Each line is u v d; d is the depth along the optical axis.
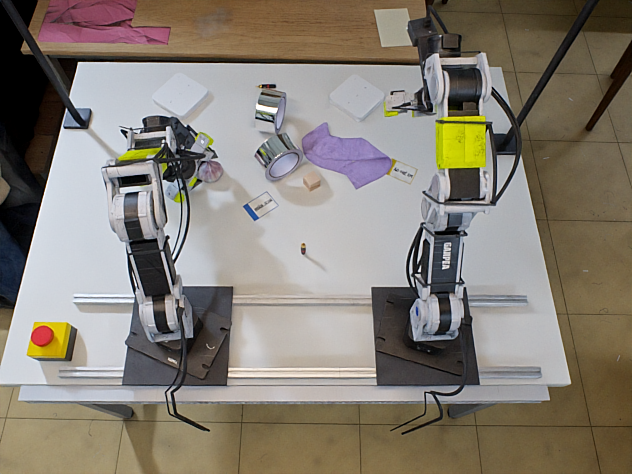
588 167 2.181
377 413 1.725
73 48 1.404
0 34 1.510
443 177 0.760
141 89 1.331
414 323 0.951
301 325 1.066
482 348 1.052
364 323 1.070
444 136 0.754
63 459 1.641
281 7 1.490
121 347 1.037
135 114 1.296
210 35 1.435
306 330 1.061
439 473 1.648
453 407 1.663
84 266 1.113
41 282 1.094
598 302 1.914
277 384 1.012
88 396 0.997
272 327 1.062
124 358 1.028
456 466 1.658
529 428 1.713
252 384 1.011
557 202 2.101
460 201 0.771
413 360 1.003
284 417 1.713
